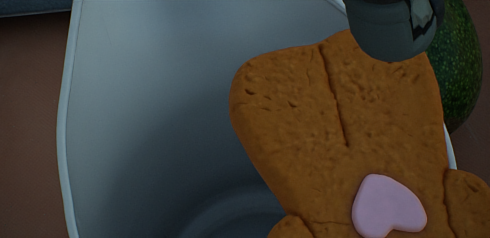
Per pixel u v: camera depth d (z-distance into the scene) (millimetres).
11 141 431
